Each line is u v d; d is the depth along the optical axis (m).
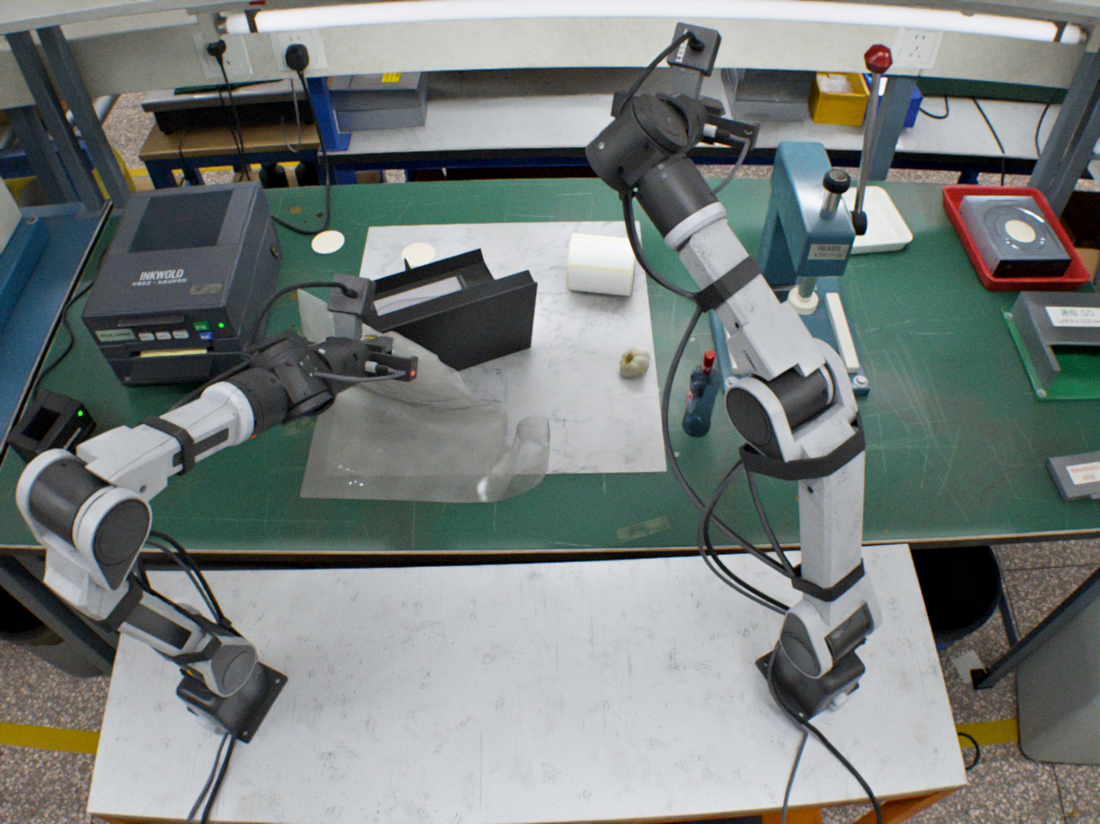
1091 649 1.368
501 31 1.306
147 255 1.190
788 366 0.689
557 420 1.204
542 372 1.257
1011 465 1.145
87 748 1.645
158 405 1.233
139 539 0.628
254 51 1.318
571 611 1.003
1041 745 1.520
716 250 0.701
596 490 1.136
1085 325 1.229
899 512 1.106
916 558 1.736
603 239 1.300
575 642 0.979
